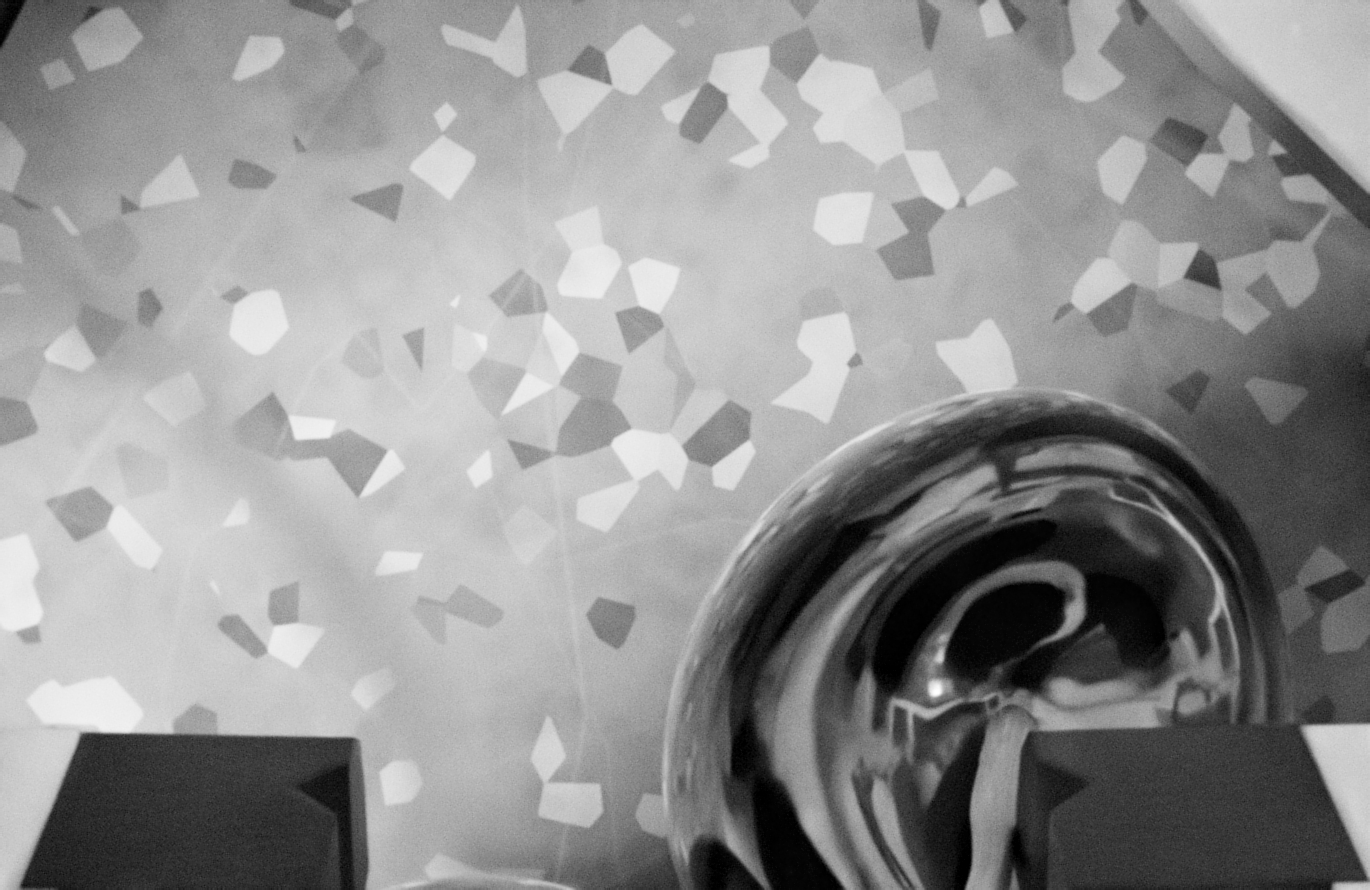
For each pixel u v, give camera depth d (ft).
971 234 0.530
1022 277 0.531
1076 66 0.531
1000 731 0.454
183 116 0.516
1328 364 0.536
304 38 0.518
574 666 0.524
